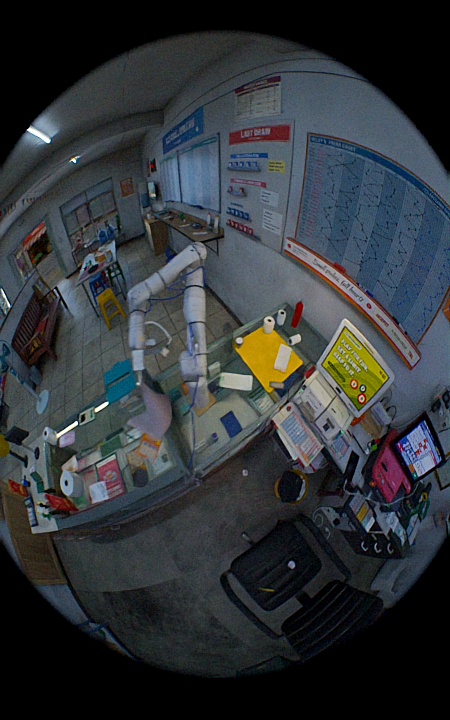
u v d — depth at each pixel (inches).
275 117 20.96
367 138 8.71
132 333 23.28
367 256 24.44
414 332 19.04
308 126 17.20
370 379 23.25
